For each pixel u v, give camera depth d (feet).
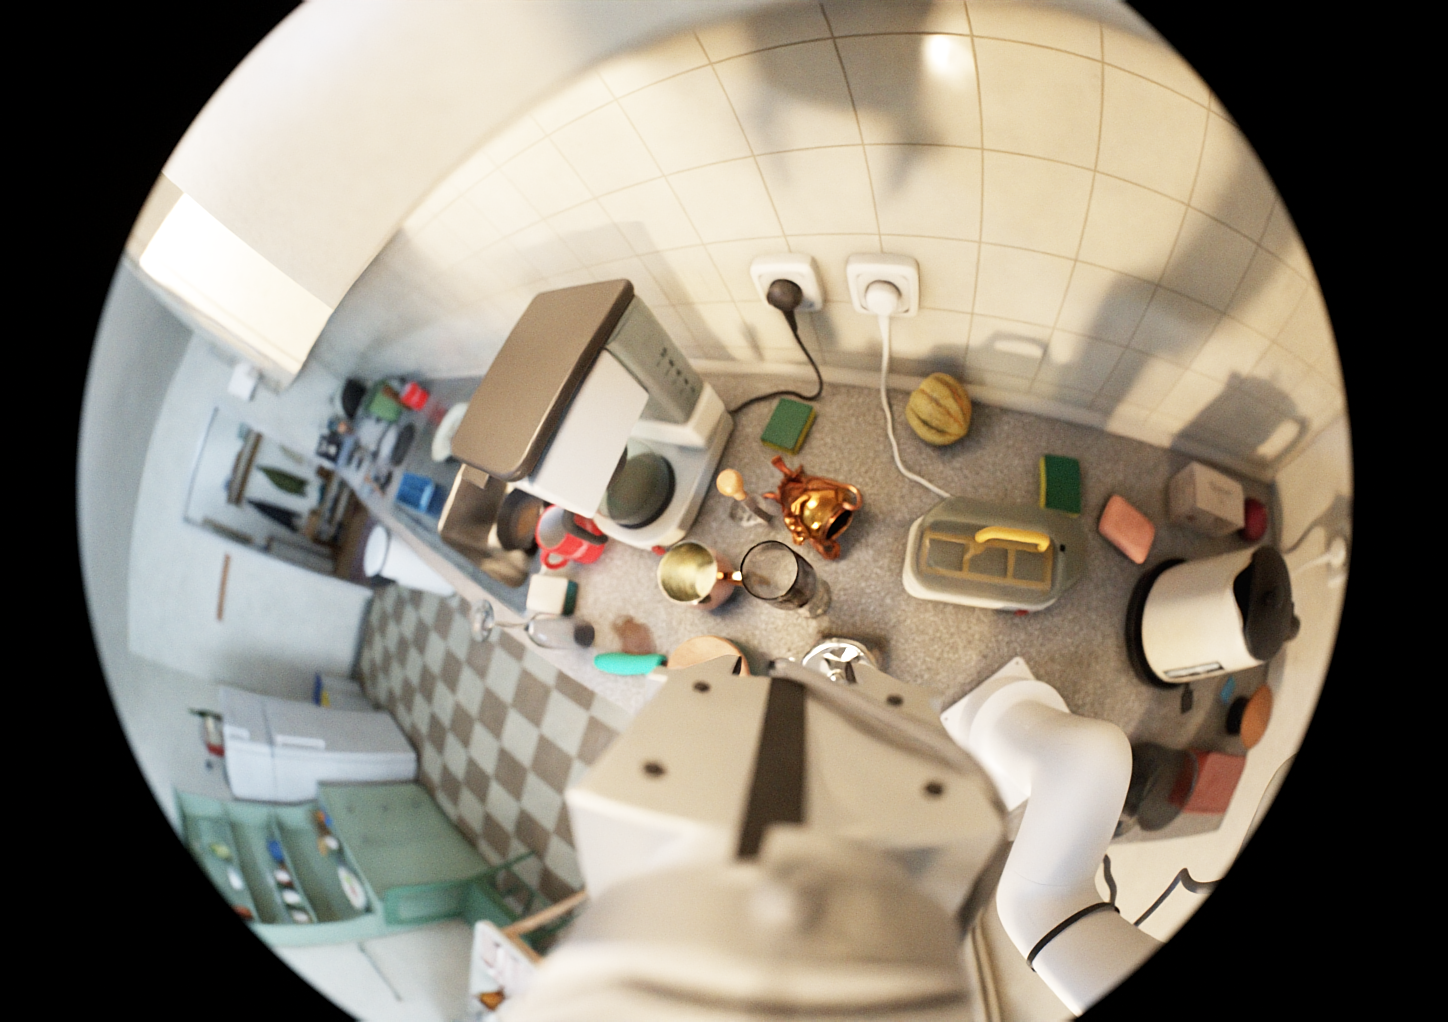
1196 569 0.703
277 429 5.854
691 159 1.055
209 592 4.052
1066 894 0.291
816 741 0.322
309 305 1.246
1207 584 0.596
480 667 6.186
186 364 2.947
